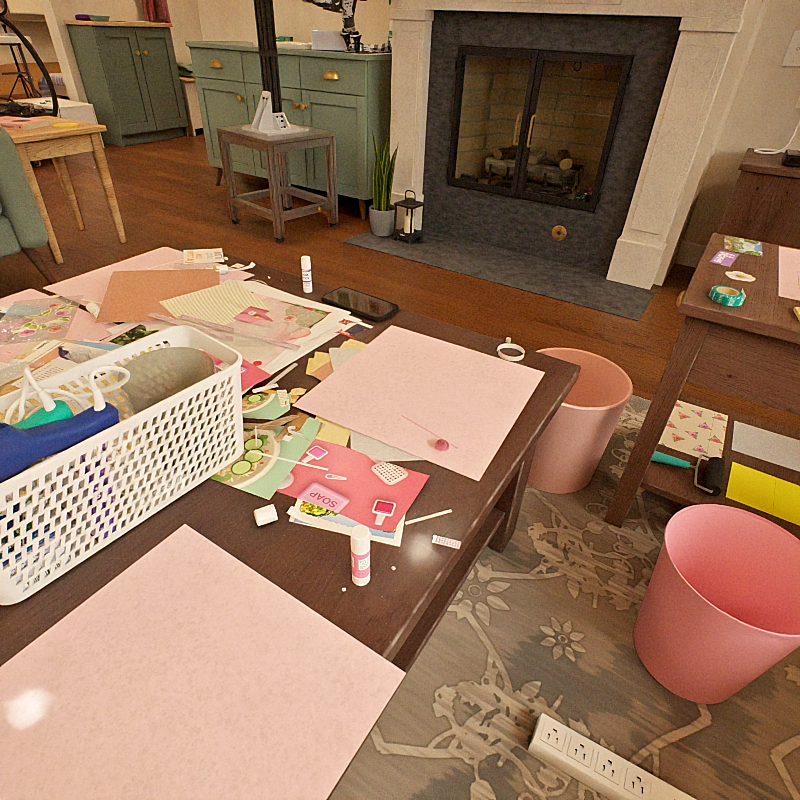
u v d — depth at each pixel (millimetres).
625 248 2276
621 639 968
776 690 902
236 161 3277
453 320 2009
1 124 2123
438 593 887
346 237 2737
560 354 1291
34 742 415
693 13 1801
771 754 821
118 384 545
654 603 862
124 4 4337
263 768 406
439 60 2390
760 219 1980
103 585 531
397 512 620
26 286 2124
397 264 2455
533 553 1120
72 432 488
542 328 1980
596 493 1272
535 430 761
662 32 1916
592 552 1127
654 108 2040
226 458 682
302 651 482
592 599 1034
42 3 3970
